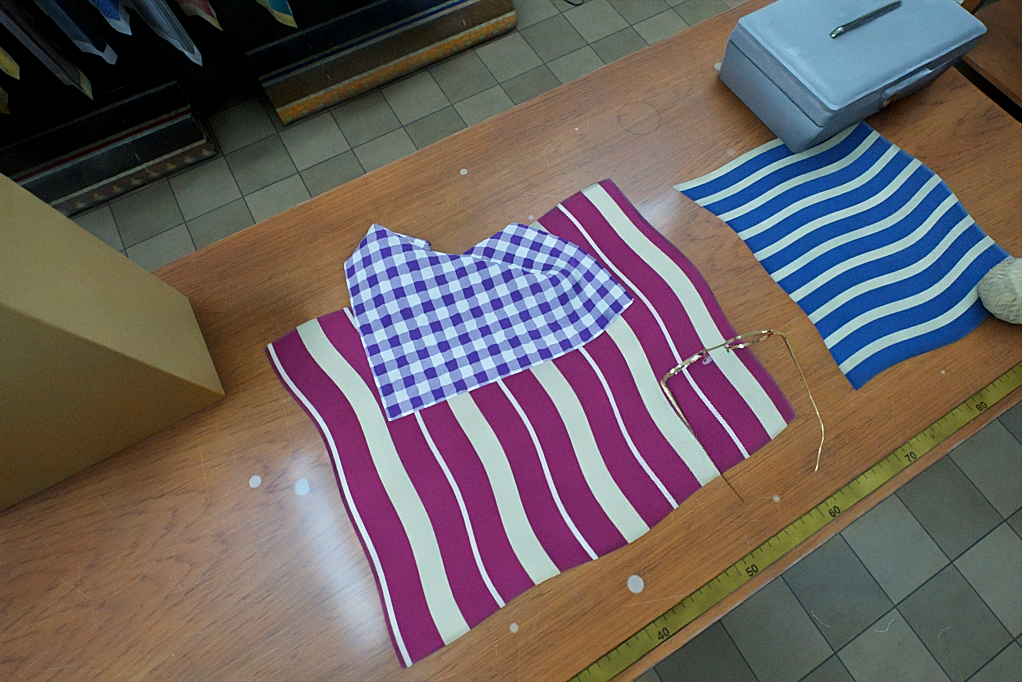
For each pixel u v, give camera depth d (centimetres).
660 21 191.0
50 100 160.5
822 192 58.0
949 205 57.2
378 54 169.7
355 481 46.6
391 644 42.0
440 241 55.8
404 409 48.9
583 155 60.0
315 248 55.5
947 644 117.8
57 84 157.8
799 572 123.3
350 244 55.7
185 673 41.3
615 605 43.0
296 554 44.4
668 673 115.8
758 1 69.3
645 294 53.4
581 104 62.8
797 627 119.1
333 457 47.3
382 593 43.2
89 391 37.9
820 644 117.8
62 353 33.2
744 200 57.5
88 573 43.9
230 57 177.7
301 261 54.9
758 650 117.4
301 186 164.3
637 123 61.7
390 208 57.3
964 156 59.8
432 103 176.8
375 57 169.7
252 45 178.1
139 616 42.7
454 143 60.6
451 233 56.1
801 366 50.5
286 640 42.1
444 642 41.9
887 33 55.6
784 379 50.1
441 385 49.7
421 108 176.0
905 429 48.3
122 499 46.1
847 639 118.2
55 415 38.2
